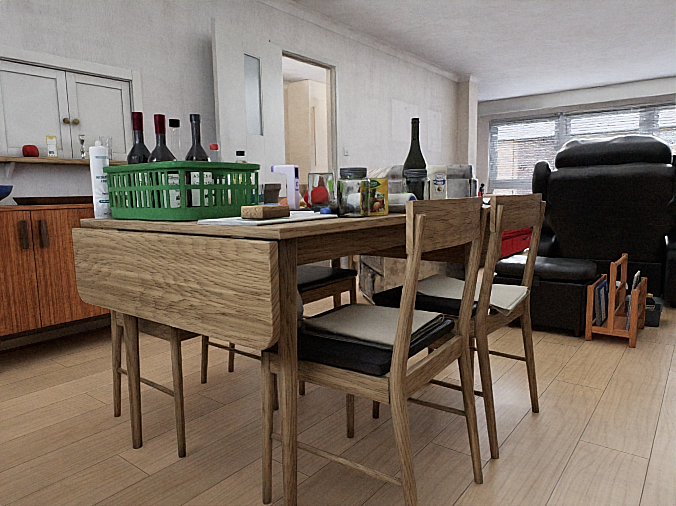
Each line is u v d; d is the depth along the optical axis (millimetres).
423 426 1652
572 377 2052
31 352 2524
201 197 1205
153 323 1520
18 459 1494
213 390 1990
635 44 5365
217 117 3287
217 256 1009
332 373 1088
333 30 4510
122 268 1264
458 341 1273
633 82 7290
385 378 1012
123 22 2934
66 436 1632
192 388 2015
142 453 1515
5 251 2130
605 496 1261
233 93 3396
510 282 2756
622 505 1224
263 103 3708
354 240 1246
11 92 2508
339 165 4700
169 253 1119
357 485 1329
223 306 1016
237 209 1304
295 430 1094
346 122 4771
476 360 2277
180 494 1304
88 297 1407
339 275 2079
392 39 5017
